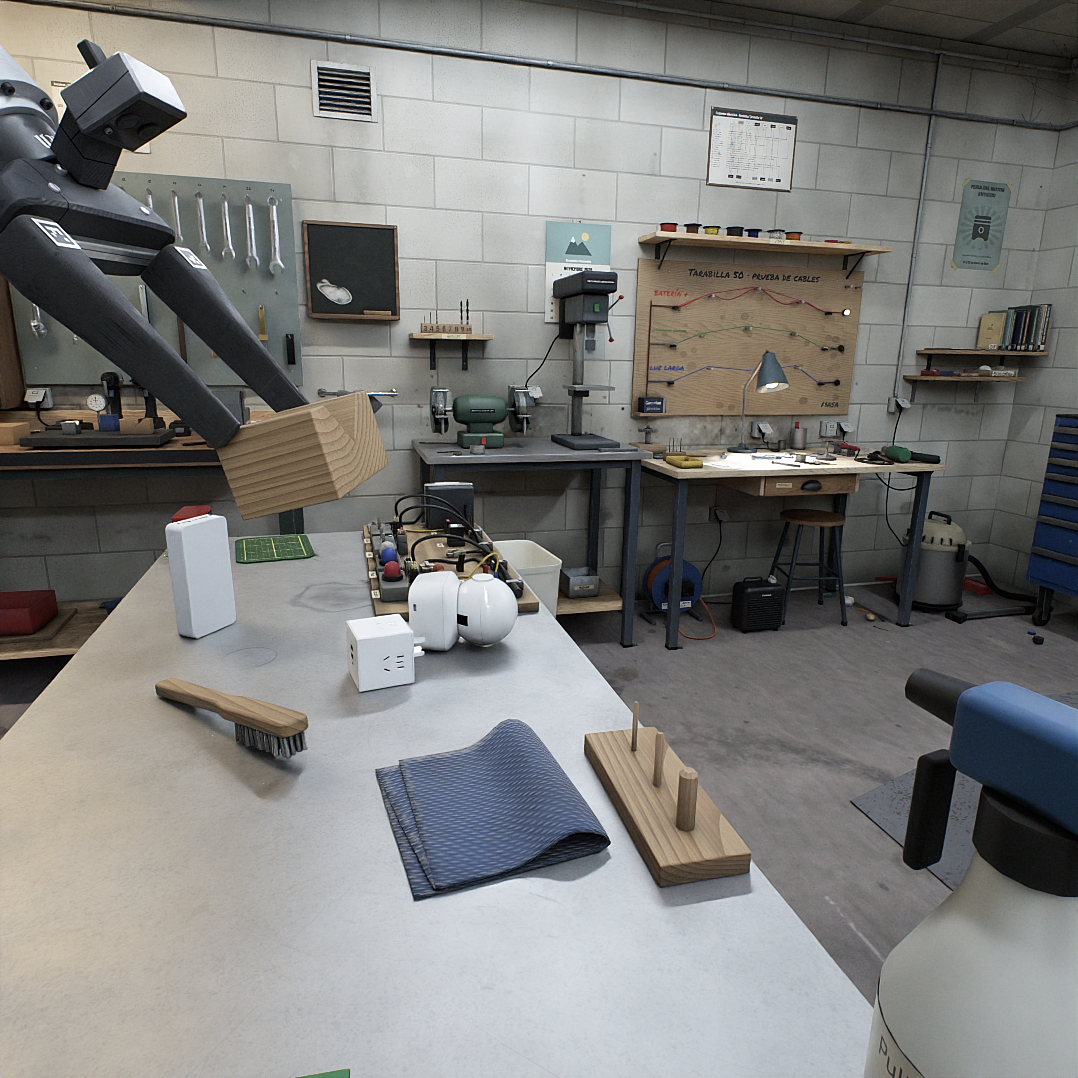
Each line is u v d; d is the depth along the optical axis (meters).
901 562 3.707
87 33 2.562
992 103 3.565
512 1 2.896
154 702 0.756
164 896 0.488
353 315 2.945
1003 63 3.513
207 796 0.599
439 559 1.229
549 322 3.242
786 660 3.025
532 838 0.536
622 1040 0.391
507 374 3.248
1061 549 3.280
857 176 3.468
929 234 3.646
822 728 2.471
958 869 1.761
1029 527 3.978
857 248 3.340
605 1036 0.393
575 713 0.748
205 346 2.872
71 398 2.818
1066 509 3.248
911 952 0.265
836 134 3.390
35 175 0.367
